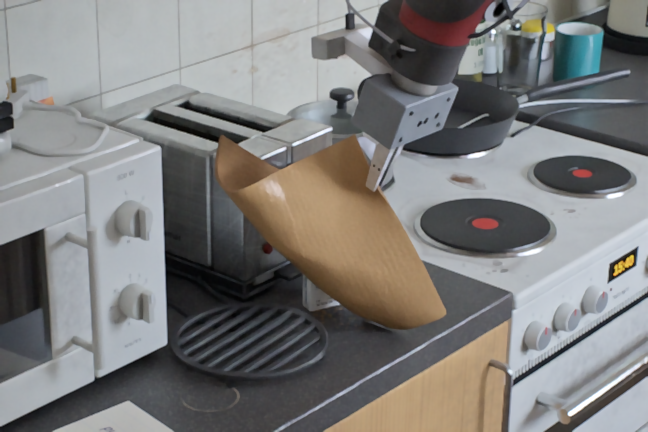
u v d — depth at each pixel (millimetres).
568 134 2498
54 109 1729
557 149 2421
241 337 1812
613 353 2203
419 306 1805
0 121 1583
